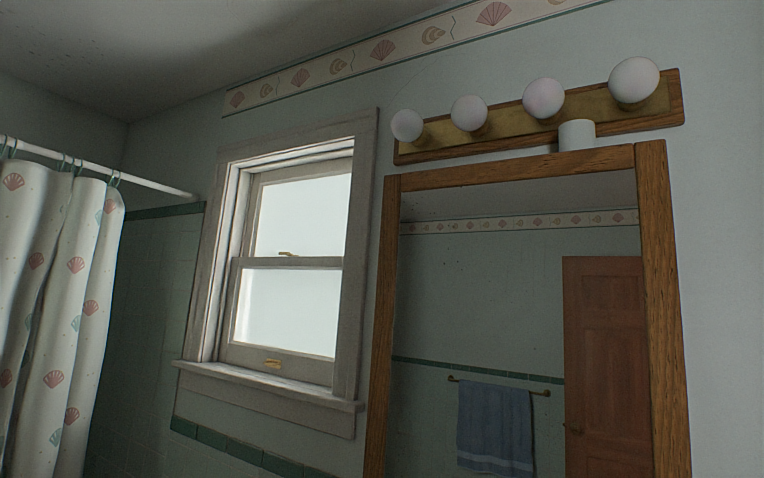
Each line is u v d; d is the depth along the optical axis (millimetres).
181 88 1597
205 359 1292
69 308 1085
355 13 1118
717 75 692
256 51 1324
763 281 602
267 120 1363
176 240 1495
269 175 1450
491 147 875
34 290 1028
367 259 1009
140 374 1438
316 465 964
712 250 645
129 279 1625
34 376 1038
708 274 641
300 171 1366
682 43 733
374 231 1022
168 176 1646
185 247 1452
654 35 763
